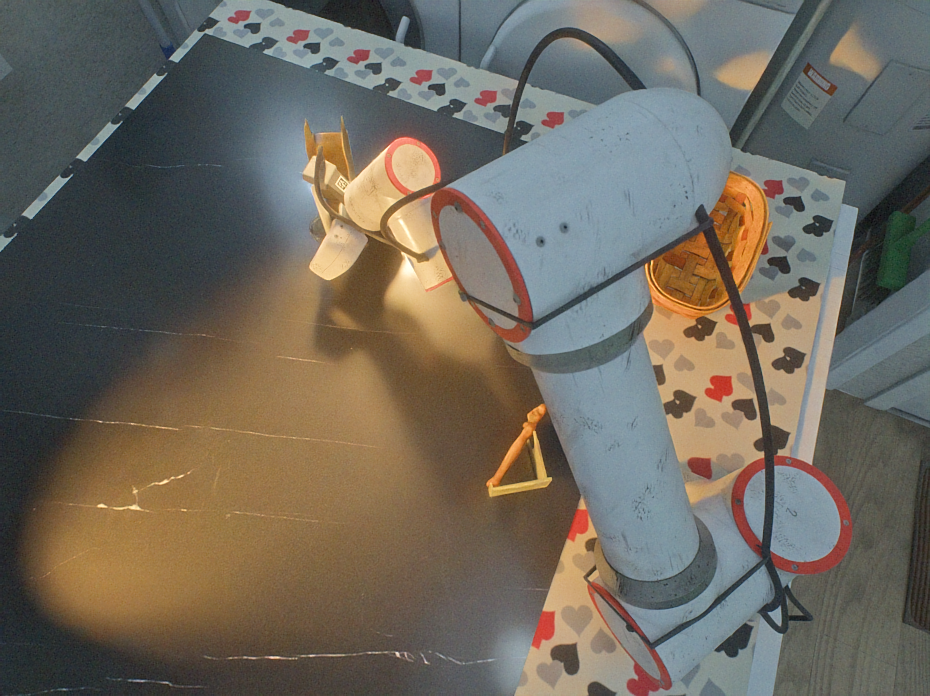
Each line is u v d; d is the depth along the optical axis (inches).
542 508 31.46
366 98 44.15
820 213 40.24
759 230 36.62
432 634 28.81
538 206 13.49
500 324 16.07
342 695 27.68
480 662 28.33
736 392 34.55
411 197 21.37
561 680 28.11
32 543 30.36
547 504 31.56
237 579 29.74
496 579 29.92
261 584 29.66
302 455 32.49
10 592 29.38
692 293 37.31
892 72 50.64
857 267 72.76
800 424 33.89
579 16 47.40
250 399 33.83
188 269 37.50
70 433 32.83
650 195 14.32
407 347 35.40
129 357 34.84
